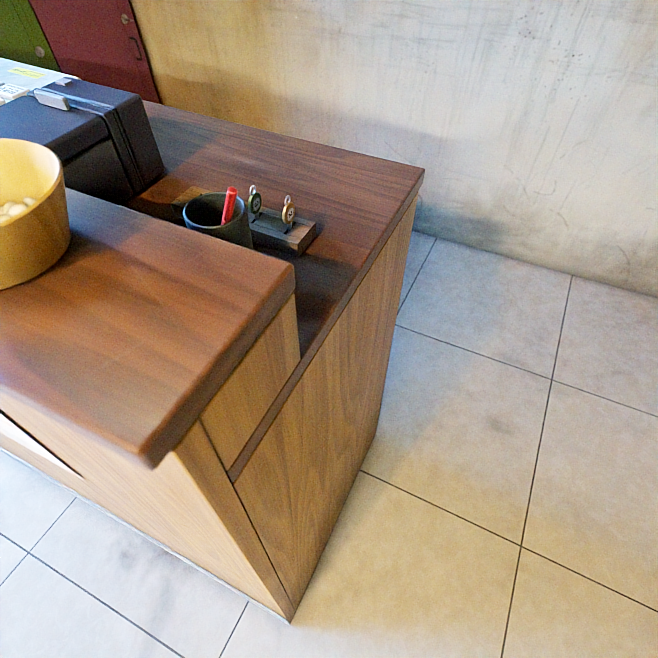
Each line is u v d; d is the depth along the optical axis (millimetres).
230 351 299
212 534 489
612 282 1800
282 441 484
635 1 1203
